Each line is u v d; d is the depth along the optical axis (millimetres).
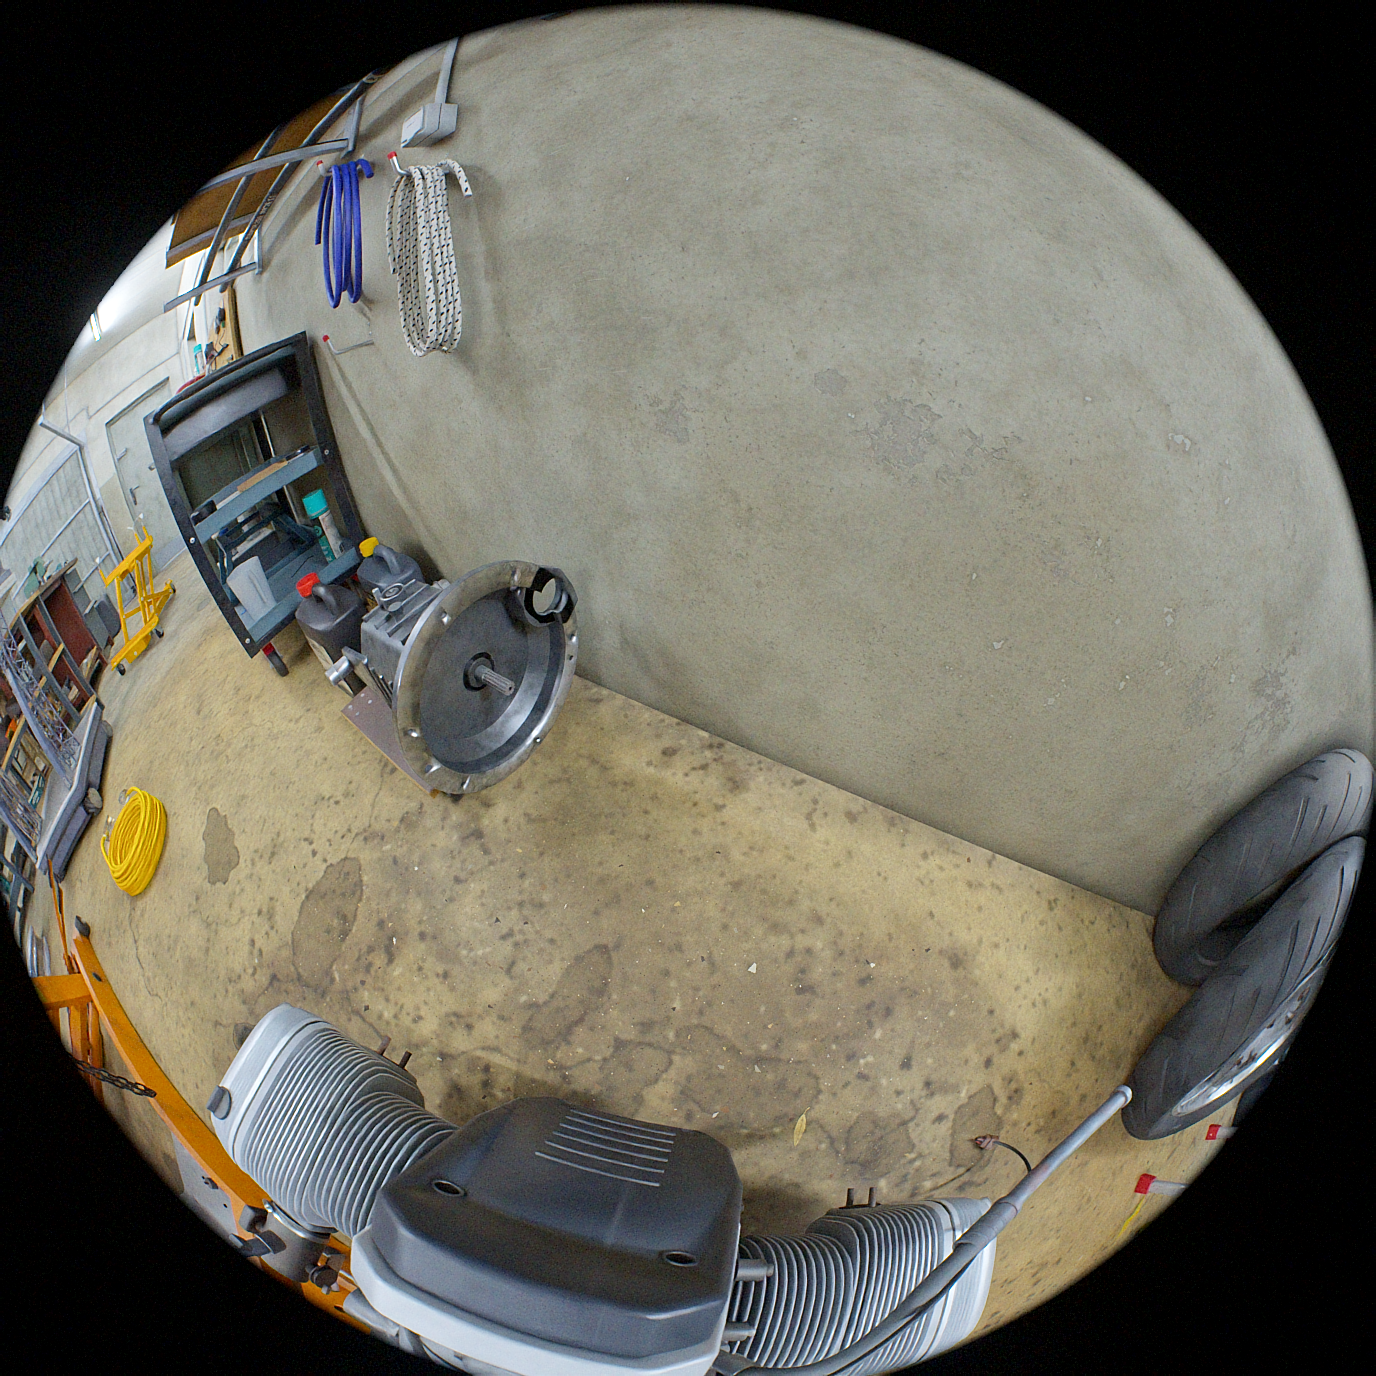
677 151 159
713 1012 463
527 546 668
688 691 718
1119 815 393
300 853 564
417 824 630
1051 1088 290
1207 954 277
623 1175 151
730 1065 413
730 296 280
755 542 471
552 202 233
